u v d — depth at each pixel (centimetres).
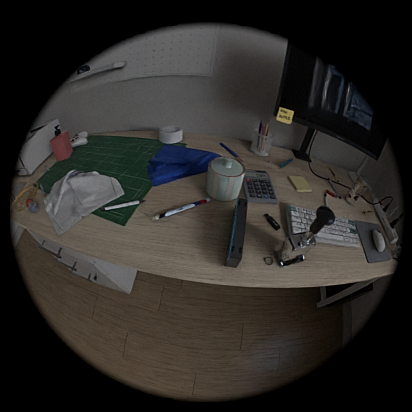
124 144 67.9
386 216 50.9
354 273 36.0
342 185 64.1
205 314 90.9
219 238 41.8
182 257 37.7
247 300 98.2
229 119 73.2
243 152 69.3
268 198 50.5
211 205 48.4
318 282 34.9
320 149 75.7
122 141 69.8
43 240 48.5
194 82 59.9
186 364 67.8
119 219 42.3
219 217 45.9
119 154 62.3
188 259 37.6
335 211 52.2
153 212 45.1
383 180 71.7
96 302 84.7
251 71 52.6
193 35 38.9
